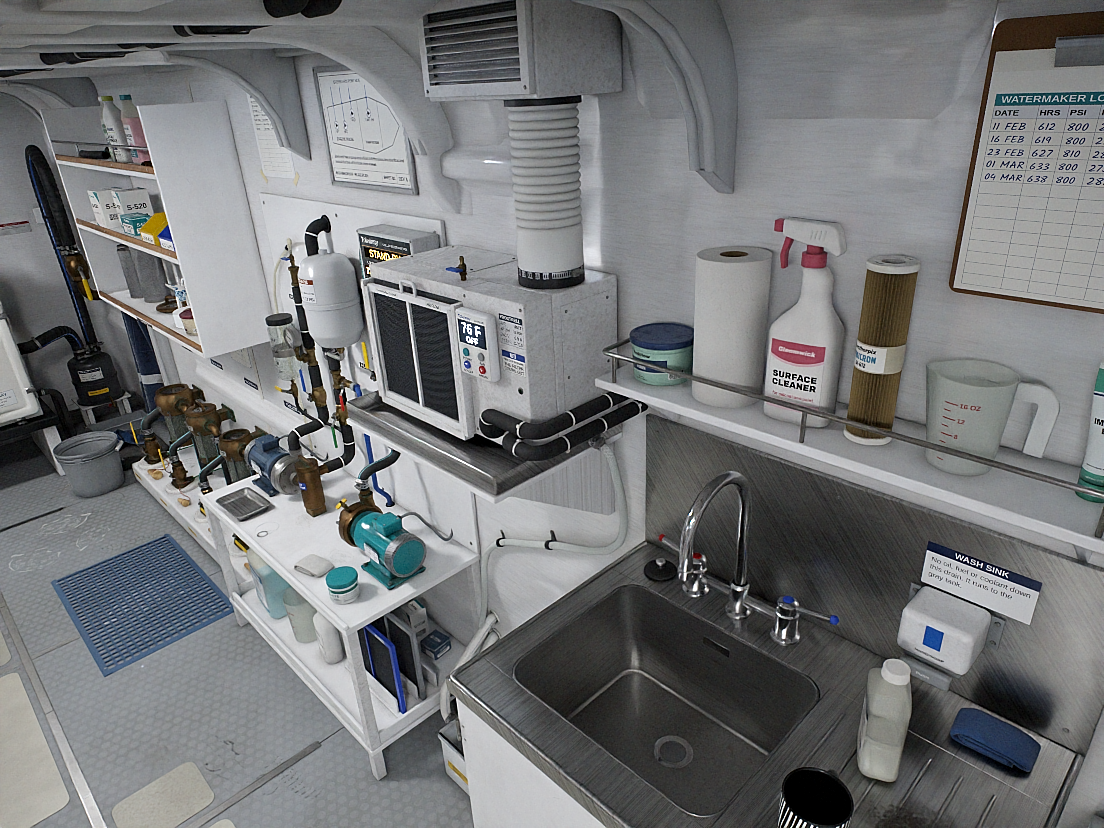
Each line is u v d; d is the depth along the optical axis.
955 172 0.923
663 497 1.483
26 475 3.956
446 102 1.545
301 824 1.991
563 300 1.296
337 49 1.384
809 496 1.227
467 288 1.345
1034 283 0.892
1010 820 0.957
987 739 1.047
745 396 1.138
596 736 1.361
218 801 2.069
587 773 1.055
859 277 1.057
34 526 3.473
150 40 1.178
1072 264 0.857
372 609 1.932
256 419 3.193
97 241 3.327
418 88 1.521
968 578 1.073
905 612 1.074
